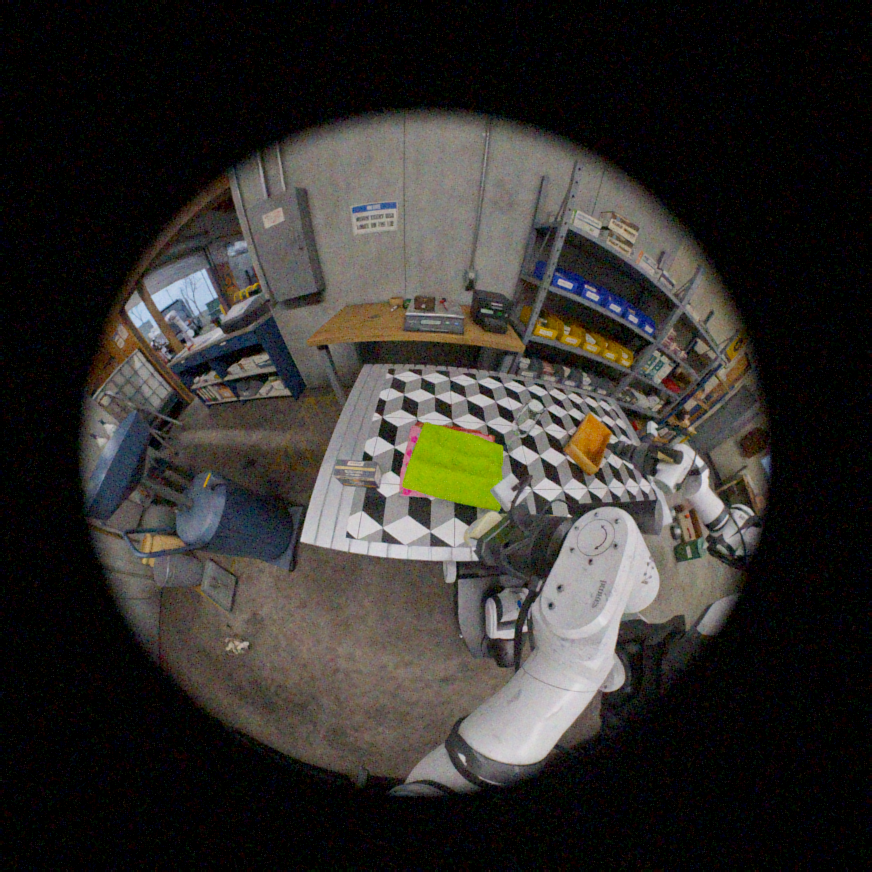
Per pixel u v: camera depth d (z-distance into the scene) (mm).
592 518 116
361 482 477
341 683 577
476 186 426
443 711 500
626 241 310
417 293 1086
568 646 63
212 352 1054
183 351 1073
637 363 888
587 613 67
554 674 58
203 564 806
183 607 534
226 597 728
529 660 83
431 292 1076
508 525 267
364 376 793
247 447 1444
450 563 883
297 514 1050
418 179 412
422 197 513
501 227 630
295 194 334
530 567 168
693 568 679
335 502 489
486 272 911
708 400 1236
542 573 150
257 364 1374
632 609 78
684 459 195
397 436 615
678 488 195
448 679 638
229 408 1761
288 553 910
